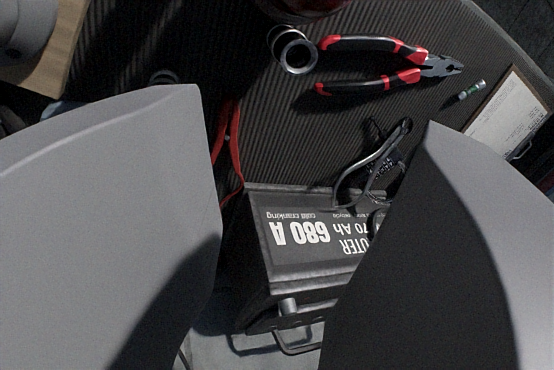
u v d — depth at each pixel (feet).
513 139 1.402
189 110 0.183
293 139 1.034
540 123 1.331
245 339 1.524
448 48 0.806
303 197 1.232
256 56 0.733
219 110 0.822
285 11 0.458
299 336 1.621
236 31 0.658
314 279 0.925
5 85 0.549
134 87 0.709
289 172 1.184
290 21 0.495
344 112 0.978
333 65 0.807
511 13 3.156
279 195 1.190
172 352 0.233
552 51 3.921
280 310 0.985
